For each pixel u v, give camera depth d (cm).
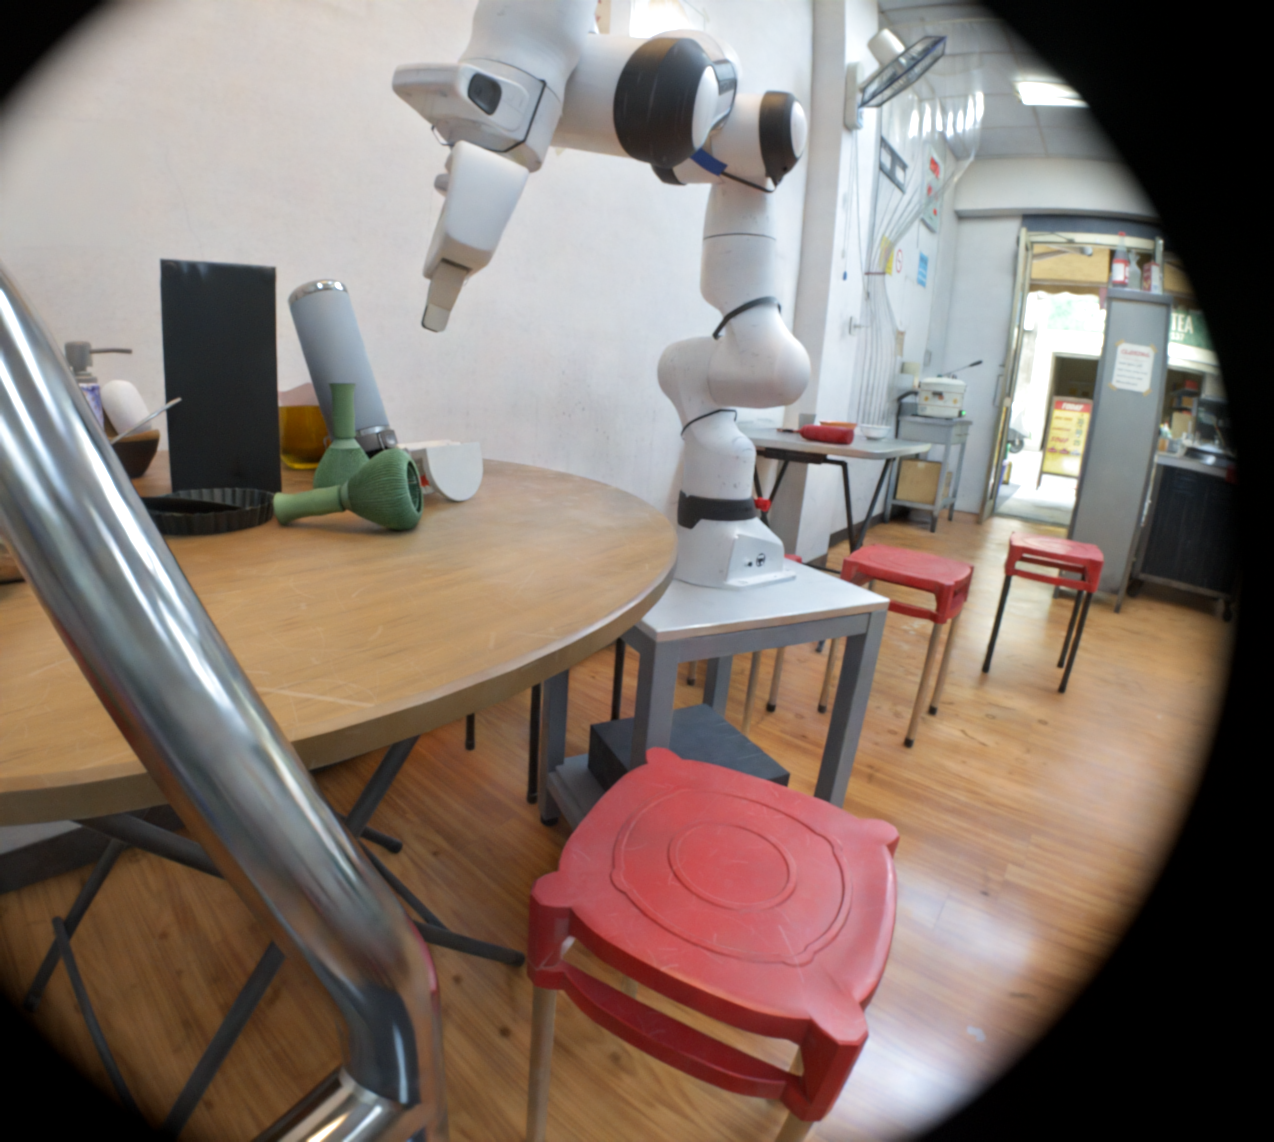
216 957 89.7
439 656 28.7
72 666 25.6
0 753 19.0
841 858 55.9
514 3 38.8
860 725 98.8
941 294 460.3
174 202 94.7
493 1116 69.8
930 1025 80.0
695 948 46.4
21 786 17.8
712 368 90.2
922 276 410.0
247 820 13.5
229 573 39.2
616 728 117.8
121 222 89.8
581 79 45.7
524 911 104.1
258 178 103.4
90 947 87.2
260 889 13.7
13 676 24.2
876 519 431.2
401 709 24.5
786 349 83.3
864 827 60.3
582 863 55.4
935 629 147.6
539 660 29.7
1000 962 89.6
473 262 39.2
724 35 190.9
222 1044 53.2
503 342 152.7
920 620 249.2
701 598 90.8
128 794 19.4
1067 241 410.8
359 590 37.1
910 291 394.3
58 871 100.7
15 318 12.1
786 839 58.9
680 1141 66.6
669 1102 71.9
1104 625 246.2
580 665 199.4
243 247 104.7
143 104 86.9
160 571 13.5
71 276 86.6
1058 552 179.7
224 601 34.3
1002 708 176.2
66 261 85.6
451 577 40.2
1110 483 257.0
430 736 156.5
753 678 148.8
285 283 111.7
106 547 12.6
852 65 229.7
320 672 26.7
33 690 23.3
